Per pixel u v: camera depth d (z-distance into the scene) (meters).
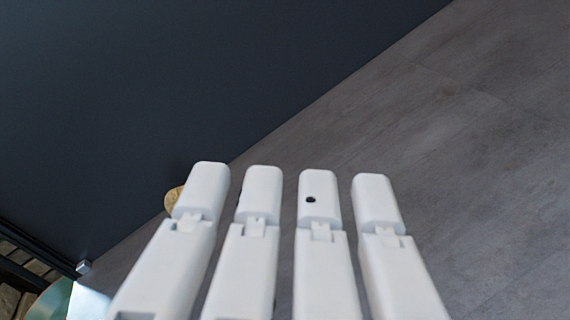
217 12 0.602
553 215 0.360
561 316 0.304
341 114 0.654
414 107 0.570
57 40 0.552
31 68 0.558
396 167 0.505
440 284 0.370
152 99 0.633
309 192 0.129
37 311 1.034
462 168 0.450
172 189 0.662
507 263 0.352
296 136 0.679
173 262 0.094
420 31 0.710
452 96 0.544
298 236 0.111
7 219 0.649
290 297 0.448
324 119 0.671
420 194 0.455
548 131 0.425
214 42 0.622
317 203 0.124
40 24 0.536
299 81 0.701
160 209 0.733
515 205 0.386
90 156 0.644
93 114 0.614
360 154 0.559
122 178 0.680
